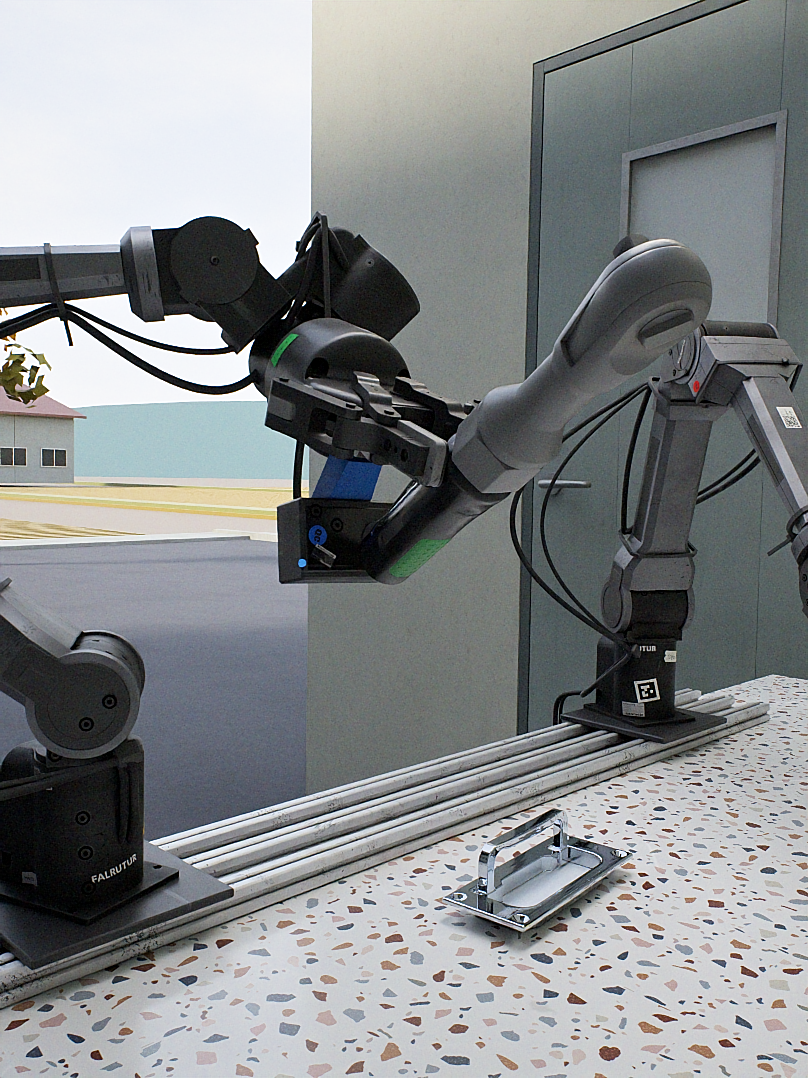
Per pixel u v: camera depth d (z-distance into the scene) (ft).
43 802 1.894
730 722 3.544
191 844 2.287
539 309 7.700
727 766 3.167
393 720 9.060
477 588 8.257
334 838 2.416
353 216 9.217
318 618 9.800
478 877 2.073
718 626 6.703
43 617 1.924
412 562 1.638
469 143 8.156
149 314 1.905
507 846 2.107
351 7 9.135
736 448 6.566
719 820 2.671
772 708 3.974
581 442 3.186
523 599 7.913
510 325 7.906
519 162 7.788
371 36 8.957
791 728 3.664
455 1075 1.531
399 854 2.370
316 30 9.503
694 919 2.076
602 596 3.468
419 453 1.431
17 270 1.821
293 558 1.768
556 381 1.249
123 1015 1.685
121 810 1.897
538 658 7.824
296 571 1.756
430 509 1.510
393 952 1.909
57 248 1.845
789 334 6.288
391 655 9.049
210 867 2.156
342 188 9.315
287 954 1.896
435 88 8.411
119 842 1.914
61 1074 1.526
